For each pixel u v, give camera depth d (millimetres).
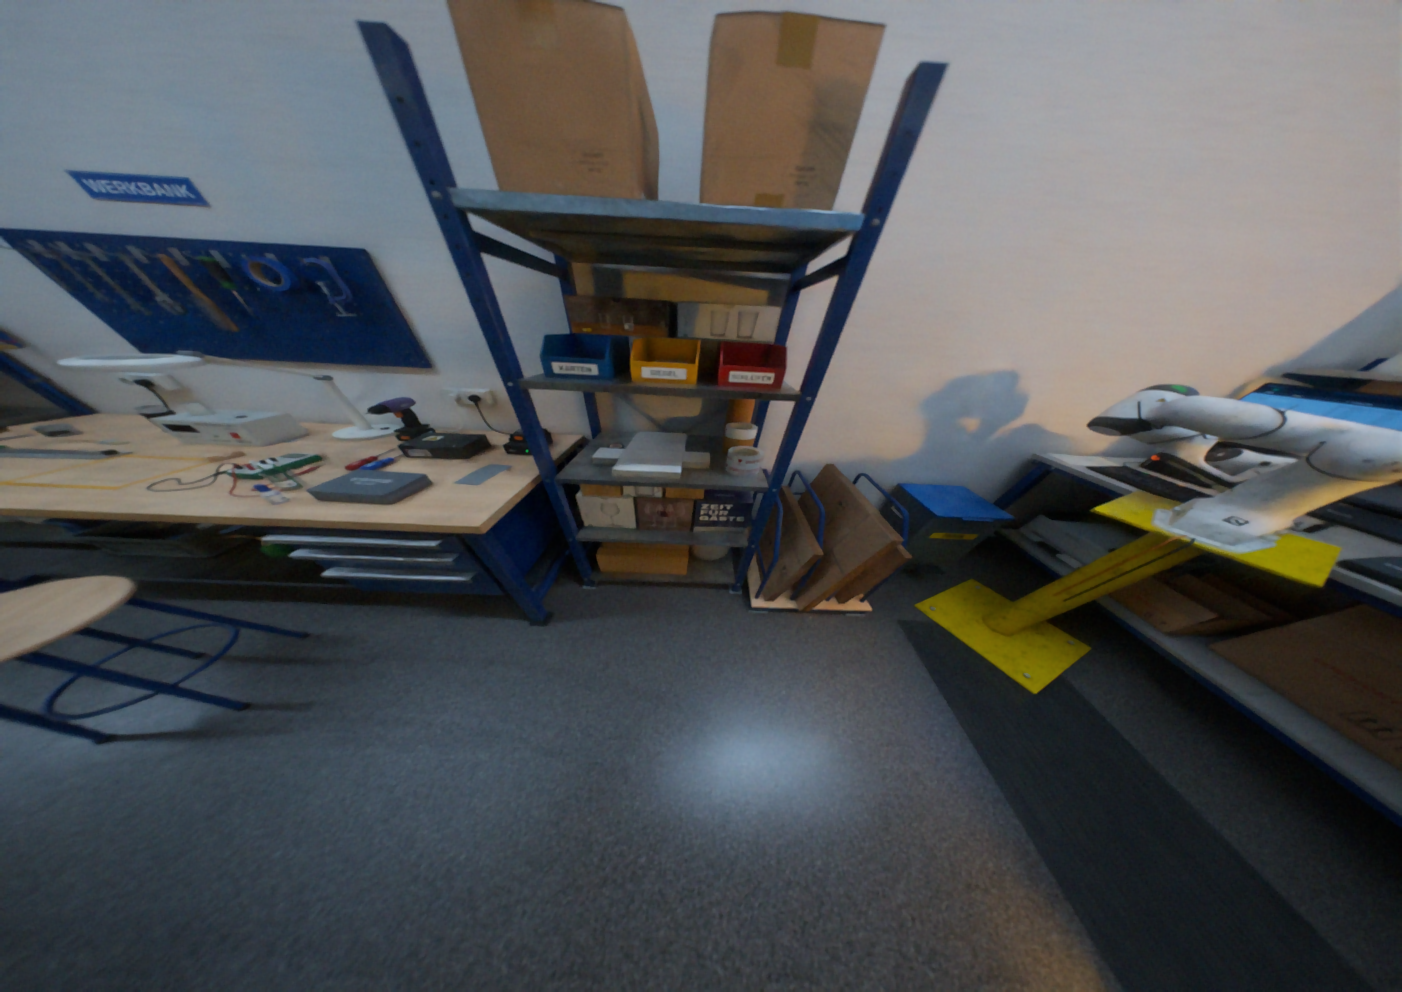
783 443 809
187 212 839
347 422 1332
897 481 1539
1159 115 692
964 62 646
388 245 884
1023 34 620
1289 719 847
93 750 828
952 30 618
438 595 1335
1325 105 679
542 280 940
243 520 728
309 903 631
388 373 1166
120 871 656
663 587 1436
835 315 579
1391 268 886
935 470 1481
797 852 725
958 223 830
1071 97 676
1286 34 616
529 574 1272
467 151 749
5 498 741
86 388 1232
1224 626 1020
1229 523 722
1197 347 1052
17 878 642
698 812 777
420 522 733
